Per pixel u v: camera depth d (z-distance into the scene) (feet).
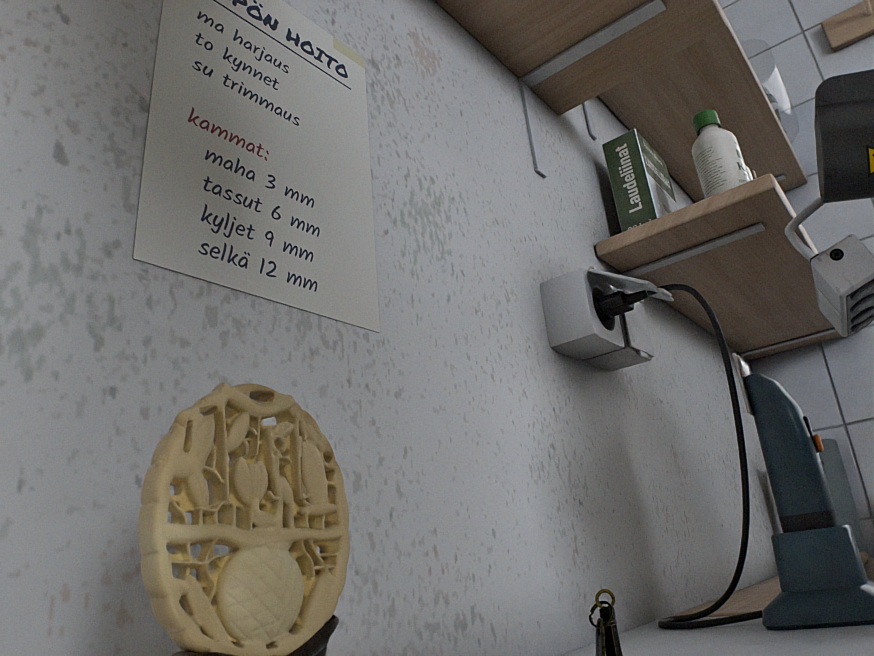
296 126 1.212
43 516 0.683
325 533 0.598
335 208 1.229
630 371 2.196
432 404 1.284
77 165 0.839
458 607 1.161
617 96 2.932
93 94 0.889
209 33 1.103
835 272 1.027
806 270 2.553
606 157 2.520
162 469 0.501
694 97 2.982
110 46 0.934
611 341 1.770
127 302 0.839
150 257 0.884
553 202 2.112
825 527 1.365
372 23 1.554
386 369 1.207
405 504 1.136
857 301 1.069
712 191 2.150
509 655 1.232
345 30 1.450
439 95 1.712
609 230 2.477
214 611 0.497
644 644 1.356
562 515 1.550
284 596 0.540
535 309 1.770
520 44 2.061
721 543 2.420
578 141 2.516
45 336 0.742
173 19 1.046
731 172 2.124
